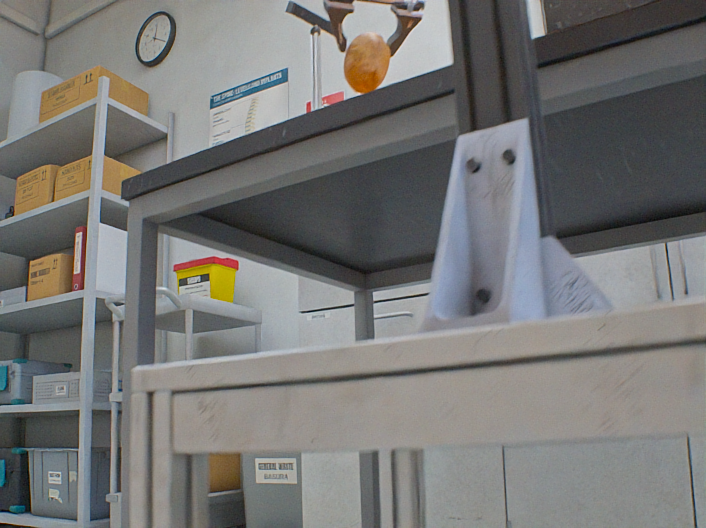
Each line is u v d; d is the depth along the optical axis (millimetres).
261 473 2198
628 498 1469
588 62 690
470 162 518
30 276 2981
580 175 1045
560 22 2214
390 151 835
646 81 670
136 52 3411
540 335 311
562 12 2216
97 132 2775
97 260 2796
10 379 2939
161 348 2953
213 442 408
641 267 1539
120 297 2357
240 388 405
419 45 2576
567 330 304
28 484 2846
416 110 798
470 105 550
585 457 1534
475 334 328
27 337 3538
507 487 1615
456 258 484
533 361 336
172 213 1028
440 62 2516
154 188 1030
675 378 278
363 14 2739
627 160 986
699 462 1405
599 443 1523
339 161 860
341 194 1096
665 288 1504
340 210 1175
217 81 3107
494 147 516
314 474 1894
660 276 1514
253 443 392
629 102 801
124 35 3550
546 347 308
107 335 3208
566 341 304
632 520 1456
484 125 532
